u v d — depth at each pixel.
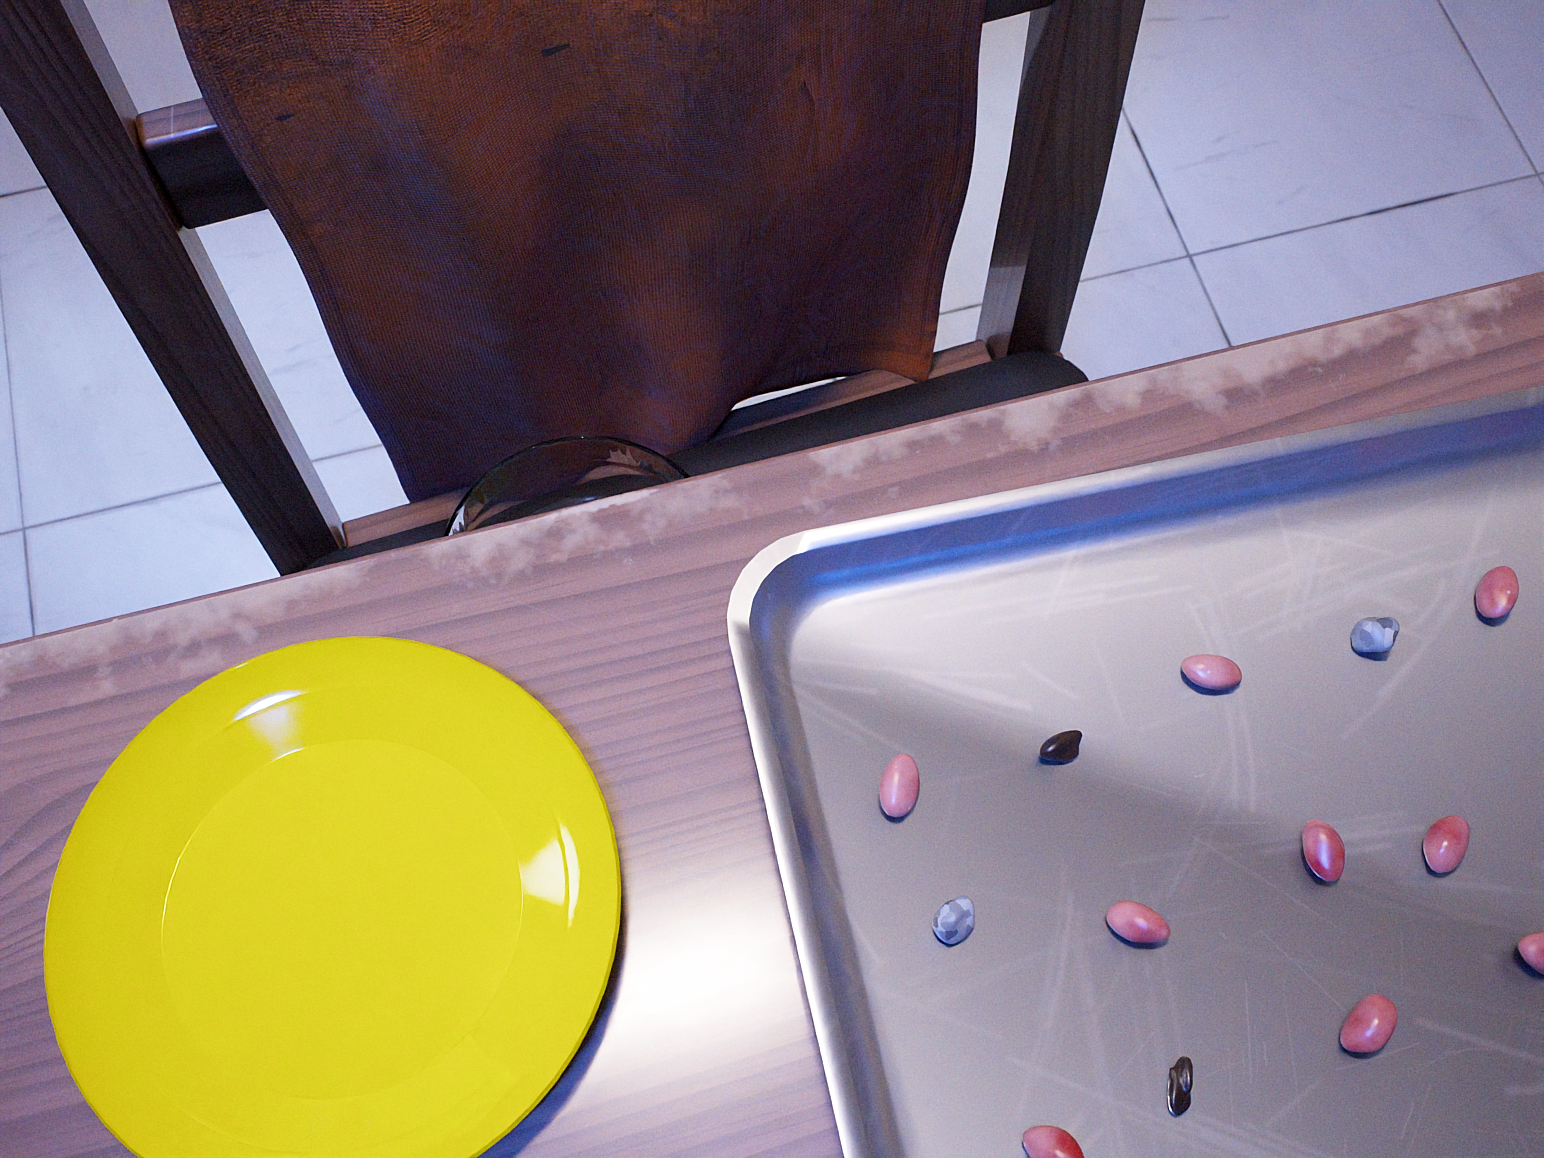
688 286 0.707
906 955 0.403
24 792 0.423
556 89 0.595
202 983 0.396
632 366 0.767
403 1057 0.389
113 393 1.335
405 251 0.637
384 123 0.567
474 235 0.622
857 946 0.404
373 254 0.638
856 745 0.426
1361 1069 0.393
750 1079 0.395
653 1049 0.397
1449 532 0.452
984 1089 0.391
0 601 1.259
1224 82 1.472
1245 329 1.365
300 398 1.334
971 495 0.460
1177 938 0.406
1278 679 0.434
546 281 0.681
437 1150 0.374
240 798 0.415
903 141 0.696
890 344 0.838
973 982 0.401
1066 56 0.654
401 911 0.403
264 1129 0.379
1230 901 0.409
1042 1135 0.380
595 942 0.393
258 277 1.382
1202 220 1.410
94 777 0.425
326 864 0.408
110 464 1.308
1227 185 1.426
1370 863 0.414
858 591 0.443
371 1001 0.394
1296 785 0.422
